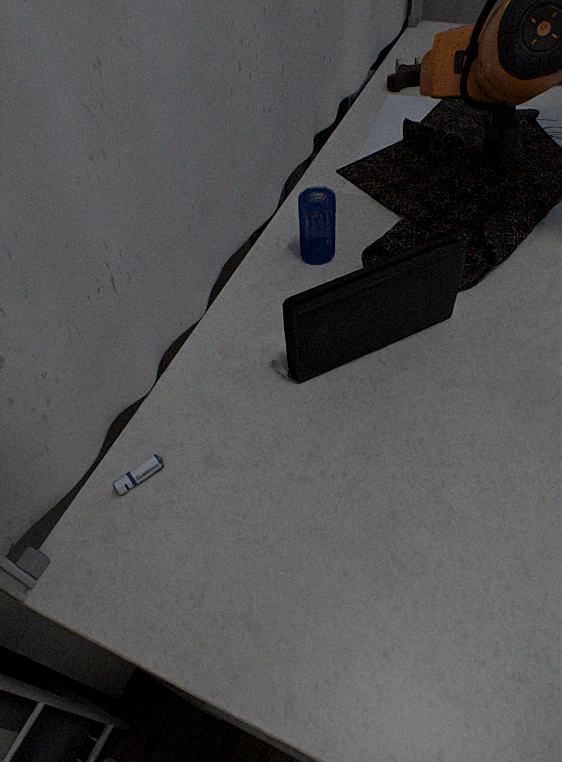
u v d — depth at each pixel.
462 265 0.555
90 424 0.521
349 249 0.704
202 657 0.424
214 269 0.672
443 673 0.405
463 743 0.379
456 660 0.410
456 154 0.780
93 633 0.441
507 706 0.390
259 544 0.476
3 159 0.357
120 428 0.820
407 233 0.697
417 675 0.406
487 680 0.401
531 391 0.551
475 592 0.438
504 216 0.707
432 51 0.598
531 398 0.546
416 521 0.478
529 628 0.420
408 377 0.573
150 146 0.476
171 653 0.428
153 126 0.469
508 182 0.751
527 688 0.396
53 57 0.368
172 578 0.463
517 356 0.579
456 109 0.886
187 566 0.468
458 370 0.574
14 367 0.408
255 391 0.577
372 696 0.400
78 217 0.419
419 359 0.586
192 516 0.496
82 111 0.406
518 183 0.748
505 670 0.404
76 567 0.475
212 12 0.518
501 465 0.504
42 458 0.472
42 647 0.802
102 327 0.492
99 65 0.406
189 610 0.446
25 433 0.444
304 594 0.447
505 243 0.666
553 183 0.736
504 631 0.420
